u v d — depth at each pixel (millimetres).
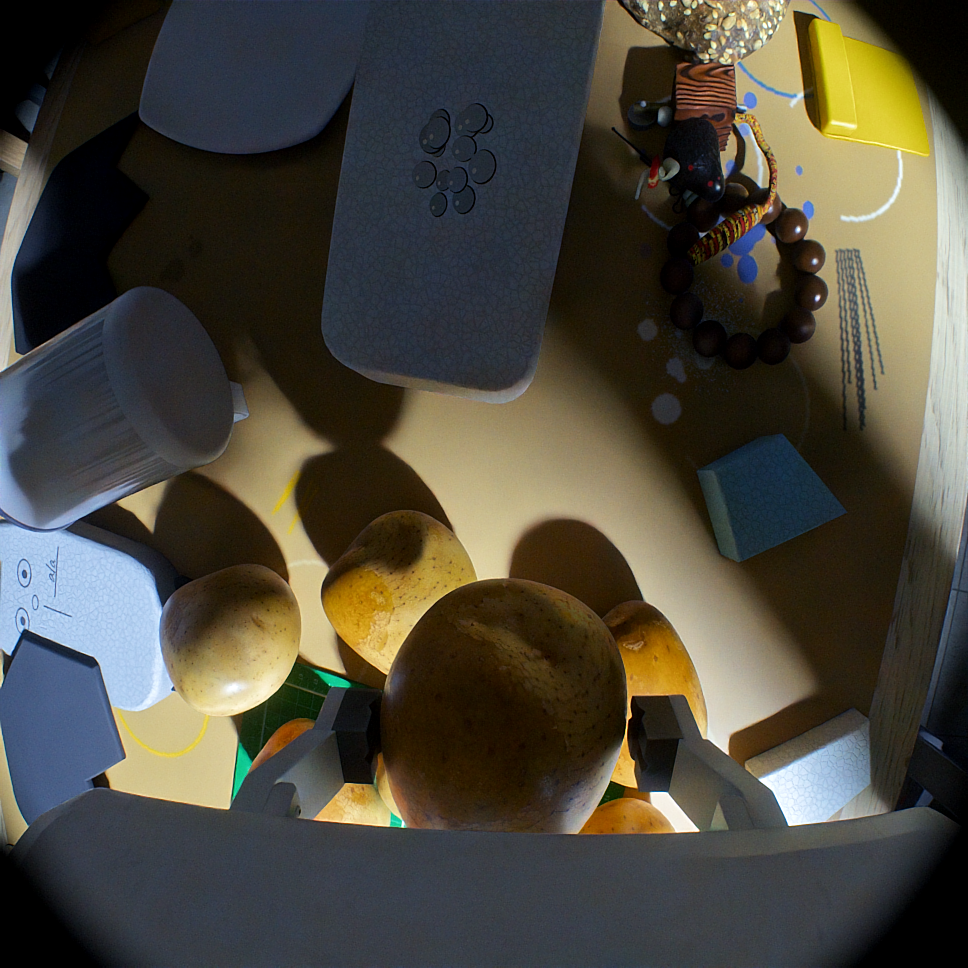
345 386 299
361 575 241
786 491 245
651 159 276
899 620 266
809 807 256
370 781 133
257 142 288
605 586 285
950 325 258
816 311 268
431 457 294
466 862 87
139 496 317
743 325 273
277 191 301
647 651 229
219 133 294
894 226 261
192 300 309
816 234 266
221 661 230
